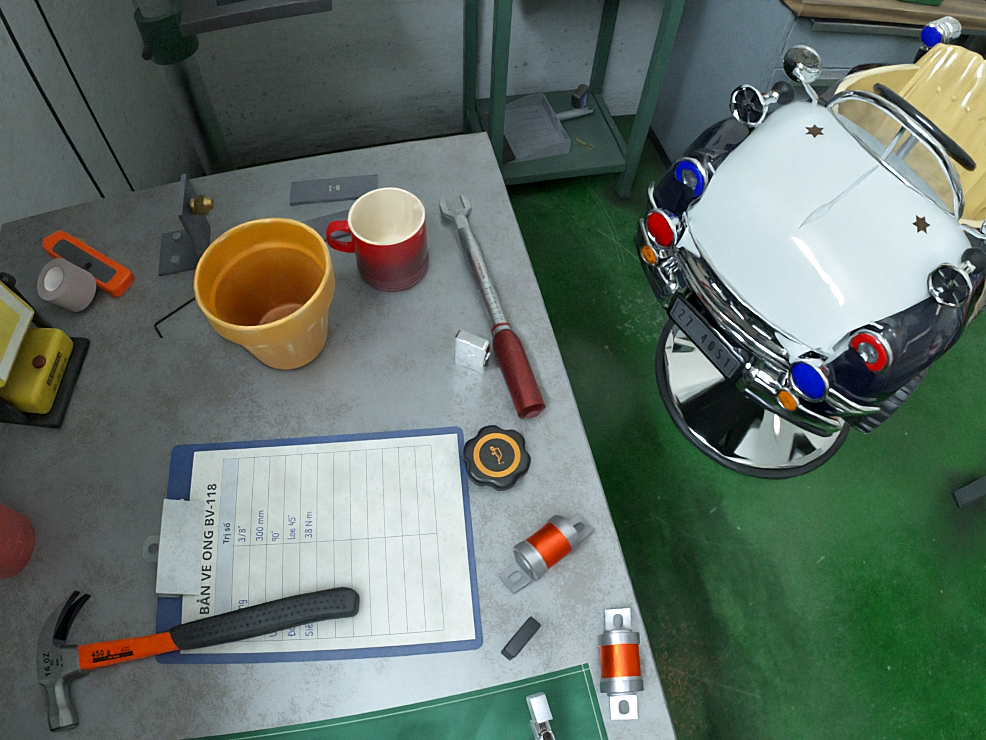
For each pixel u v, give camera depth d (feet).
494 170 2.830
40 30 3.082
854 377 2.568
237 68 5.606
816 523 4.942
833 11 3.945
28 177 2.925
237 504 2.024
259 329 1.887
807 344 2.586
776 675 4.344
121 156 4.310
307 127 6.452
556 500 2.095
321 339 2.251
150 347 2.319
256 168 2.799
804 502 5.030
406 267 2.361
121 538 1.956
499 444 2.095
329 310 2.428
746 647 4.451
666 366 5.561
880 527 4.928
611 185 6.699
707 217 2.812
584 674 1.823
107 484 2.045
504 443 2.098
